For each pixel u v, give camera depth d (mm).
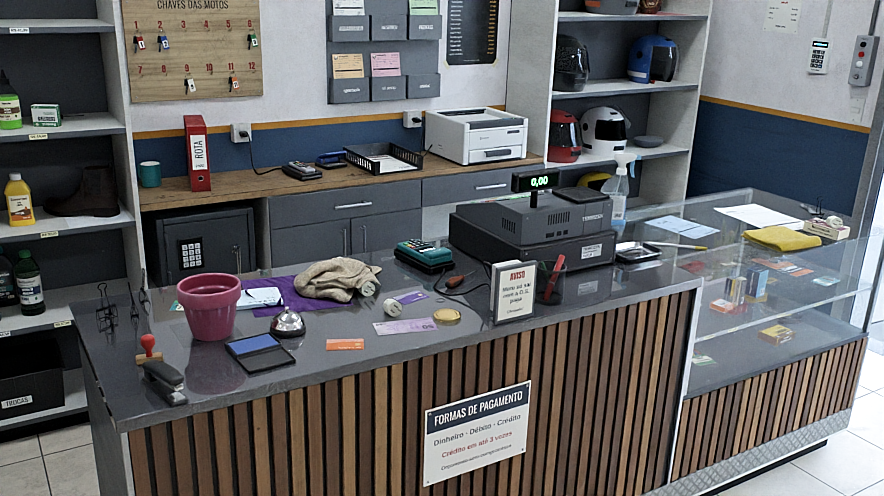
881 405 3471
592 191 2363
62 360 3071
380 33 3566
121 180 3098
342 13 3473
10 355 3171
